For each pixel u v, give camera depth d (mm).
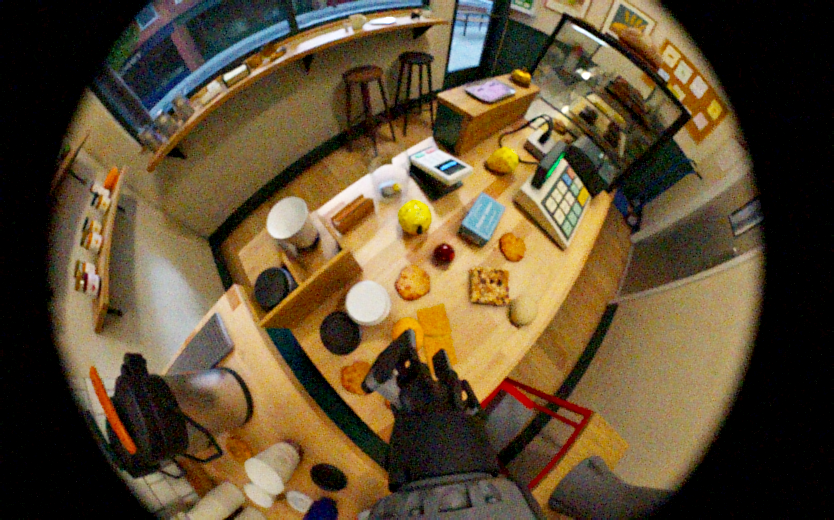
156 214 739
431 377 165
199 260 1065
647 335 699
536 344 1244
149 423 82
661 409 299
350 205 493
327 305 434
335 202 513
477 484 59
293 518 225
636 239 1453
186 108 504
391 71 1394
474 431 101
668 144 836
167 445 90
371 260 467
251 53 638
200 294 903
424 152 511
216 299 1040
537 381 1157
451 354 401
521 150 591
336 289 430
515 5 1023
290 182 1641
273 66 651
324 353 402
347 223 461
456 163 452
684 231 735
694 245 577
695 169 620
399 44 1175
